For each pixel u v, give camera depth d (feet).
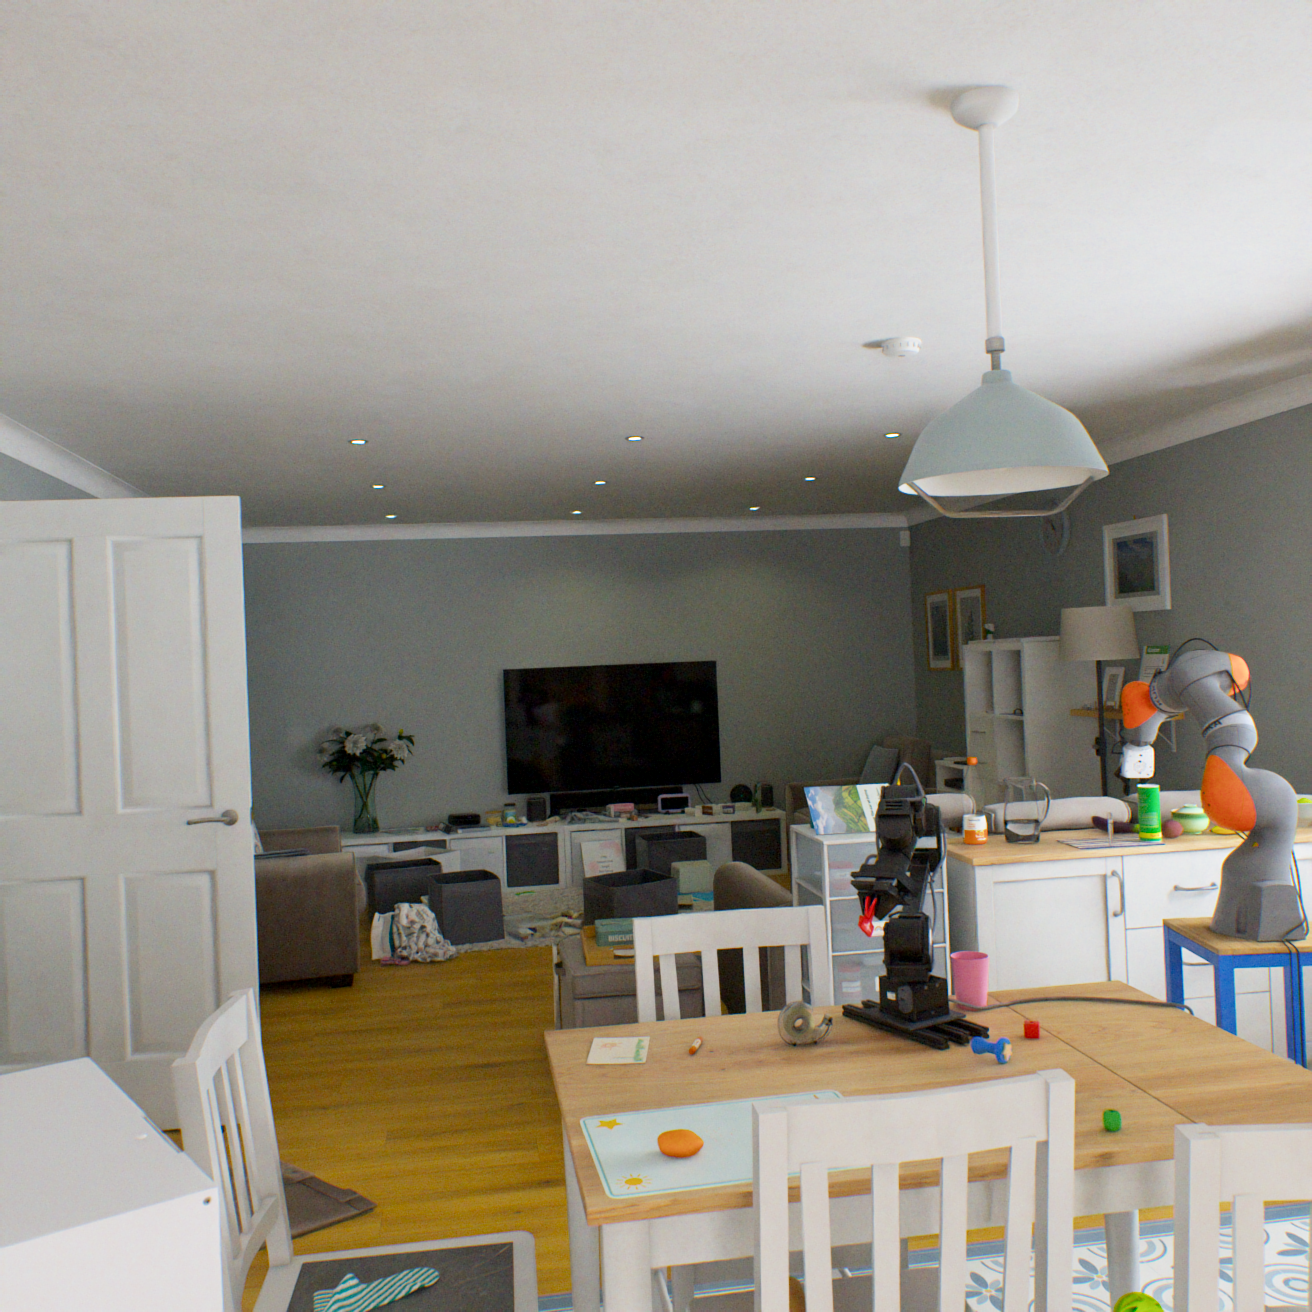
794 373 13.813
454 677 27.208
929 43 6.374
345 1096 14.044
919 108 7.139
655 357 12.812
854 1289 6.434
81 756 13.075
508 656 27.402
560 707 27.340
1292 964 10.644
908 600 28.895
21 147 7.167
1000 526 24.065
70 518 13.091
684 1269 6.995
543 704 27.282
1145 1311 5.716
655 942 8.507
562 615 27.605
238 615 13.291
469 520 26.604
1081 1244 9.895
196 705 13.241
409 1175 11.788
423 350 12.142
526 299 10.578
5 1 5.627
